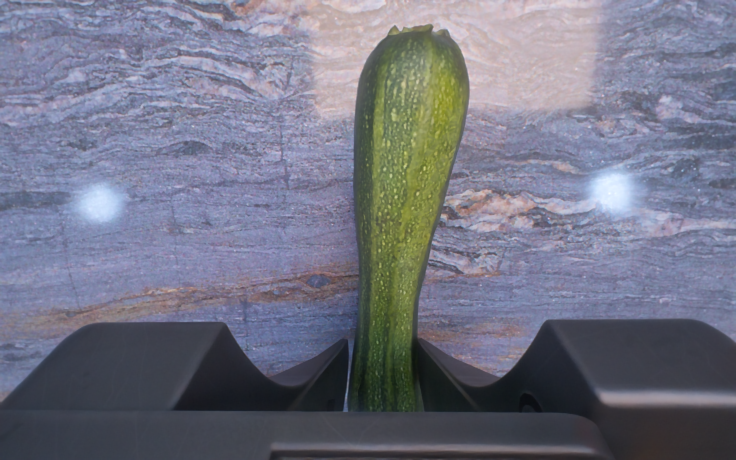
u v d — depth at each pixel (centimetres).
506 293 14.9
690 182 13.6
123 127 13.5
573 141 13.3
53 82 13.2
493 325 15.2
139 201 14.2
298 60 12.8
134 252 14.7
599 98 13.0
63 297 15.3
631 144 13.3
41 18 12.7
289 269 14.8
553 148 13.4
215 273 14.9
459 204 14.0
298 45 12.7
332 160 13.7
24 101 13.4
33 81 13.2
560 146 13.4
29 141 13.7
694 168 13.5
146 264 14.8
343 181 13.9
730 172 13.5
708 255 14.3
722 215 13.9
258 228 14.4
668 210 13.9
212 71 13.0
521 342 15.4
